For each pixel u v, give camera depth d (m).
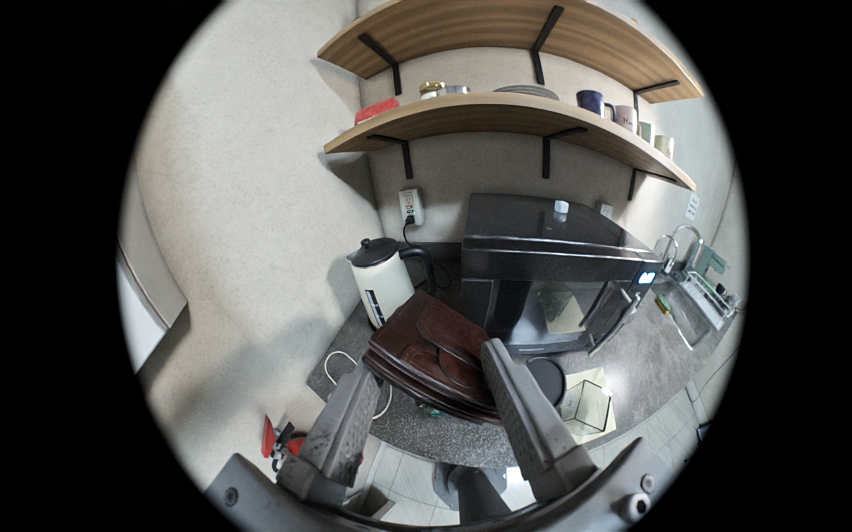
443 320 0.118
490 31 0.120
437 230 0.598
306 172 0.269
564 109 0.121
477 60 0.228
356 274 0.294
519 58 0.180
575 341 0.209
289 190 0.233
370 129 0.236
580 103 0.136
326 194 0.352
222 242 0.089
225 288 0.094
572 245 0.151
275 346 0.189
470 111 0.208
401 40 0.163
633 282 0.105
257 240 0.169
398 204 0.582
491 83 0.268
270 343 0.178
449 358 0.073
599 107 0.101
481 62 0.230
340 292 0.431
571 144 0.281
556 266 0.151
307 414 0.204
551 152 0.327
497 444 0.135
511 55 0.183
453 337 0.099
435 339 0.082
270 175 0.174
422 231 0.618
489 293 0.200
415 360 0.060
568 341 0.214
